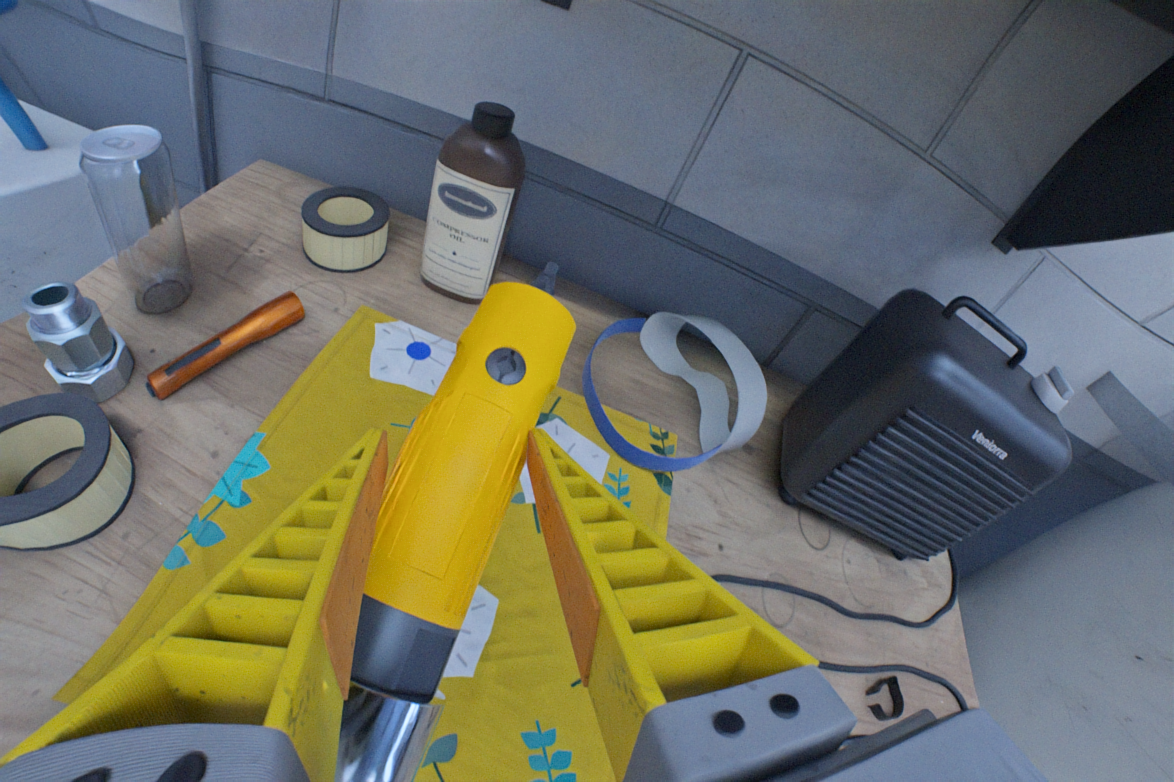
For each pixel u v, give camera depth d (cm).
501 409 15.0
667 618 8.4
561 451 14.2
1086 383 48.3
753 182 45.1
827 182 43.2
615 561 9.2
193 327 35.3
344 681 7.3
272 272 42.6
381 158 51.5
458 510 13.3
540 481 13.4
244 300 39.3
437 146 49.4
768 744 5.1
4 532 18.6
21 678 17.6
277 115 49.7
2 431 20.4
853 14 32.6
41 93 52.7
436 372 41.7
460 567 12.9
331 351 39.2
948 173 38.9
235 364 34.9
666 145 44.7
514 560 32.9
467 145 37.2
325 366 38.0
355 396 37.2
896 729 5.8
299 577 7.6
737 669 7.7
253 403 33.4
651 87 41.3
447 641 12.5
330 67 45.0
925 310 34.5
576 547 9.7
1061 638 40.7
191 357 31.2
